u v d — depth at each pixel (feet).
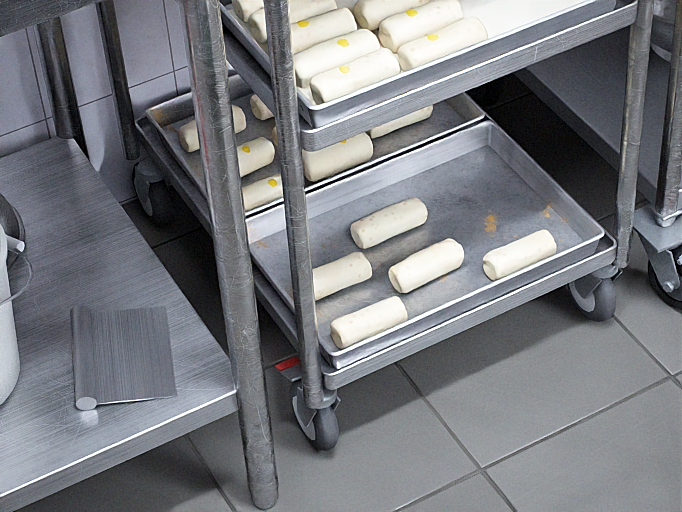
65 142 7.590
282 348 7.598
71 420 6.404
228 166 5.633
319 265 7.255
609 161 7.597
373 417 7.279
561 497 6.918
